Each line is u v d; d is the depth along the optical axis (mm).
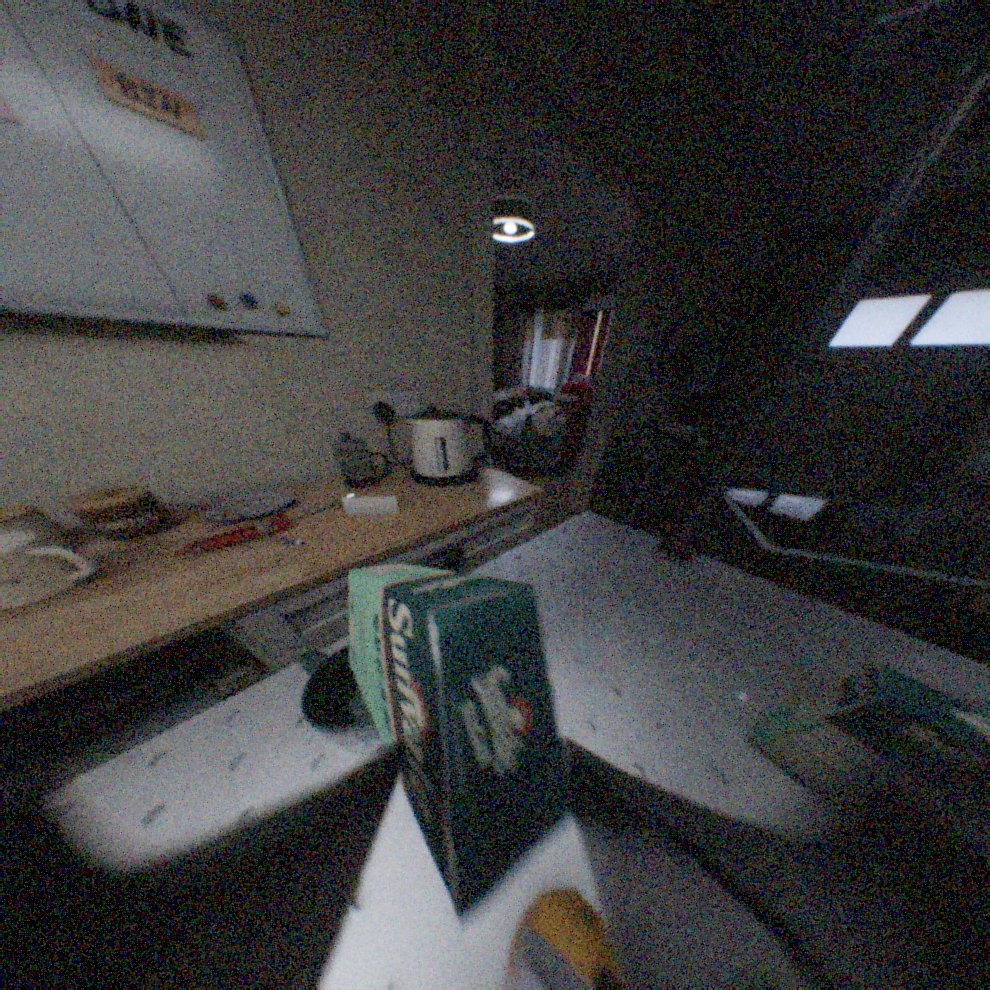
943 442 1816
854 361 2038
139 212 389
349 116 470
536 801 79
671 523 2013
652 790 57
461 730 73
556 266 2756
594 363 3465
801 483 2534
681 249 1263
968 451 1503
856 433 2180
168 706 502
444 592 97
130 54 336
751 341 2361
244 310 497
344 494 645
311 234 509
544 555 531
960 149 1207
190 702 509
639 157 869
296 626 433
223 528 502
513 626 90
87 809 218
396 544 474
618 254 2422
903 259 1741
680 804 51
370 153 506
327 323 586
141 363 458
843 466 2310
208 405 533
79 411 442
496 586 99
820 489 2464
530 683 87
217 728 269
